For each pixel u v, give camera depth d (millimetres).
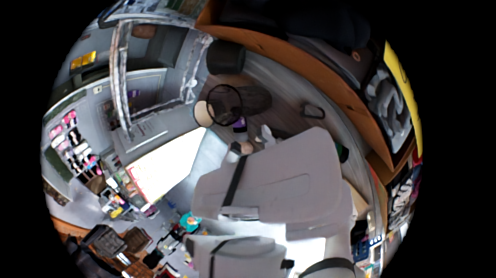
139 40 865
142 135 696
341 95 118
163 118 946
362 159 194
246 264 51
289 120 296
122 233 2708
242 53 221
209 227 3574
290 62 164
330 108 212
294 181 77
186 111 1177
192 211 143
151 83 1188
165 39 927
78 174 531
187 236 115
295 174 77
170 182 1452
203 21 123
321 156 65
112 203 1402
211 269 54
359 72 57
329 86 132
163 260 3053
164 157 913
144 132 720
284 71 234
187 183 2458
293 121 291
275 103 294
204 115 373
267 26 107
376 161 126
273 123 326
